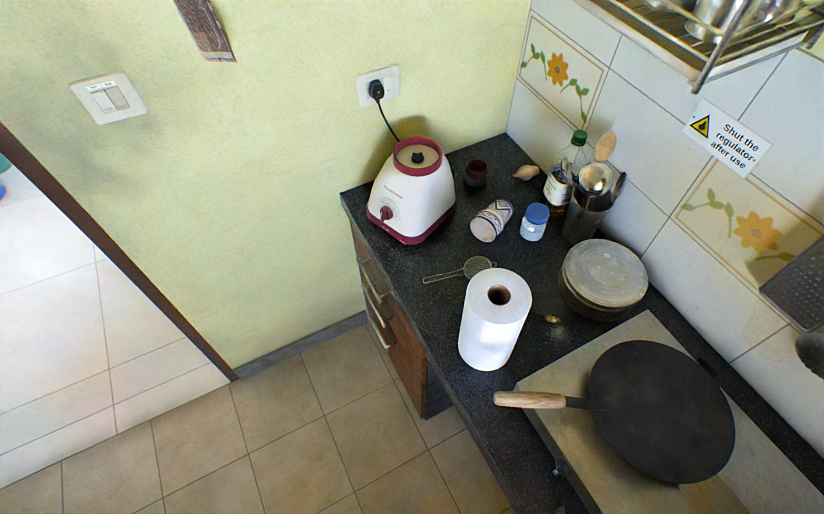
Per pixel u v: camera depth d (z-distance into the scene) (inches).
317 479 63.32
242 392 70.41
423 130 50.92
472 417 37.04
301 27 35.91
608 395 33.31
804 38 26.36
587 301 40.70
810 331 31.00
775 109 28.93
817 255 28.86
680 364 34.73
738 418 34.16
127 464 64.27
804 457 35.67
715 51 21.70
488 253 46.91
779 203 30.90
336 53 38.98
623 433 31.73
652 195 40.45
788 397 36.09
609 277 41.44
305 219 52.29
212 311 56.33
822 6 25.17
